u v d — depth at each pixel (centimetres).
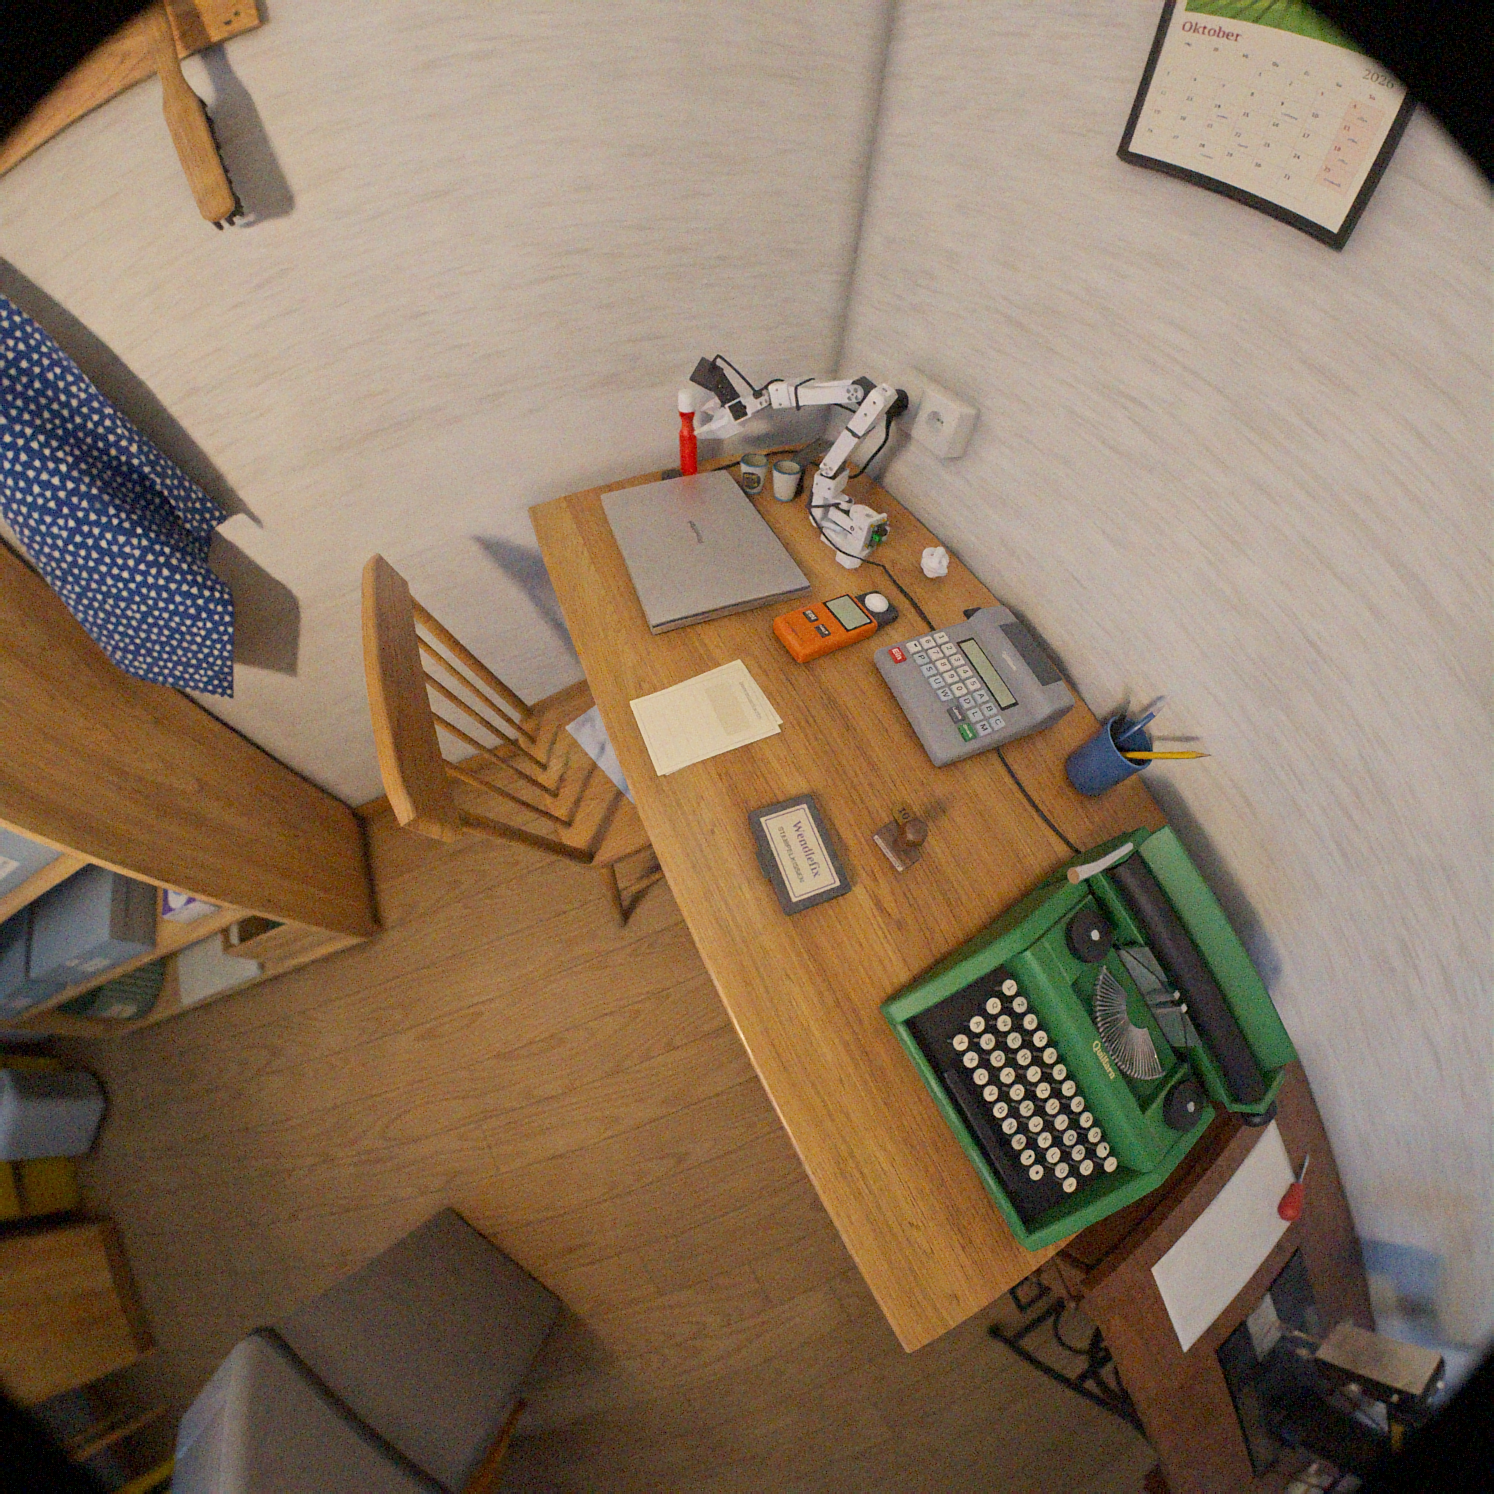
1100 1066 30.6
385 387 47.6
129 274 16.5
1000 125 24.8
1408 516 15.9
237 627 62.0
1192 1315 21.9
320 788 106.1
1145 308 27.9
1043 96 18.9
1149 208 20.6
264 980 100.2
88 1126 61.1
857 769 52.4
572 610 62.0
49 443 19.6
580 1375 62.9
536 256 42.1
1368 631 22.6
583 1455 50.5
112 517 30.5
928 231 42.6
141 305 20.1
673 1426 57.0
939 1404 58.0
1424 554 15.7
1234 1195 27.9
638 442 74.6
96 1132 64.9
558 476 73.7
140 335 22.5
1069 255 30.7
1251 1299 20.8
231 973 89.7
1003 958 36.0
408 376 48.1
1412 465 13.9
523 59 19.7
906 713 54.7
